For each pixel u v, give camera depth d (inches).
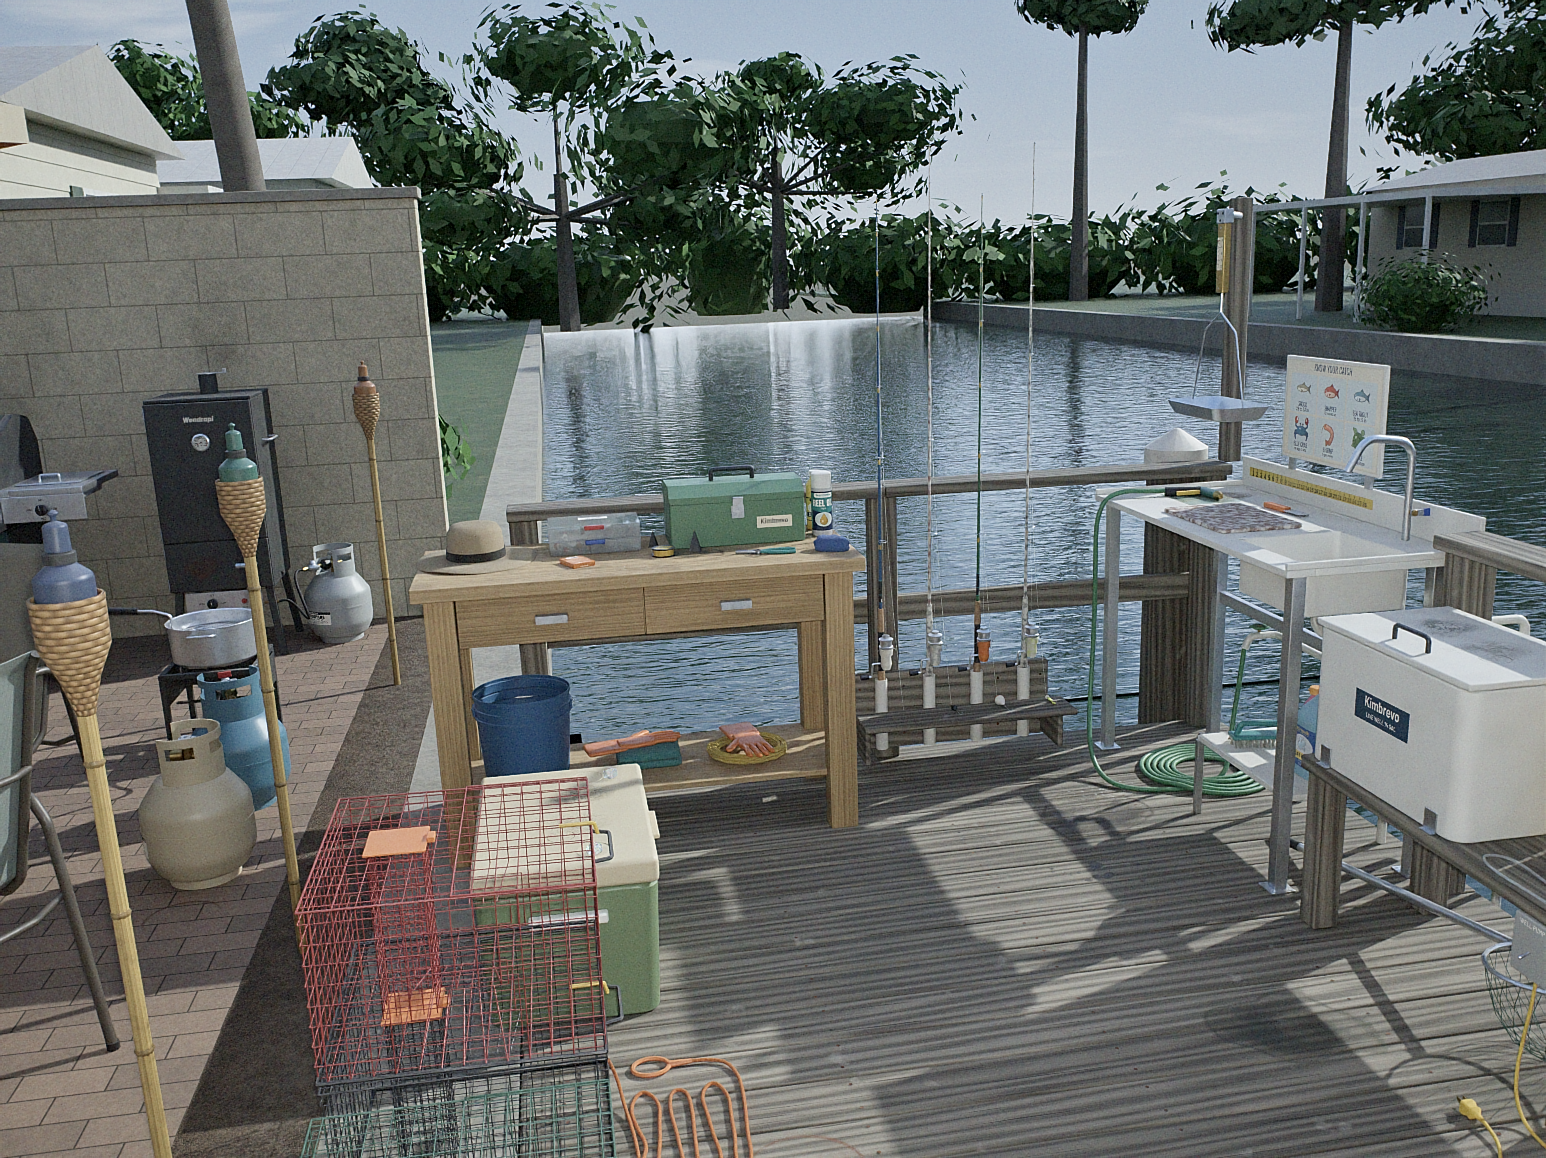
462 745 150.57
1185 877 144.83
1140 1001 121.27
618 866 117.93
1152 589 187.79
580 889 118.39
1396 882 141.81
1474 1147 99.97
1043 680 182.96
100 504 254.77
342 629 249.60
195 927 142.05
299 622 260.29
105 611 79.55
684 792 173.78
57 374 248.09
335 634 250.01
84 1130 108.30
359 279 253.06
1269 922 134.55
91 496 254.16
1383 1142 101.38
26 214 240.91
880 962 129.75
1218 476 181.59
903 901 141.96
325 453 259.53
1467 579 130.15
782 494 160.43
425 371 259.05
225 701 168.59
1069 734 189.40
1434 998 119.88
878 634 175.78
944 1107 107.57
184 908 146.49
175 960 135.22
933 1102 107.92
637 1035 118.94
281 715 205.99
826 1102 108.46
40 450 250.70
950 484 174.40
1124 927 134.63
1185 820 159.32
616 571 149.46
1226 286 163.54
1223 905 138.33
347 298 253.50
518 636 148.78
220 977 131.57
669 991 126.04
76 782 185.35
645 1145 103.32
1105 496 175.08
